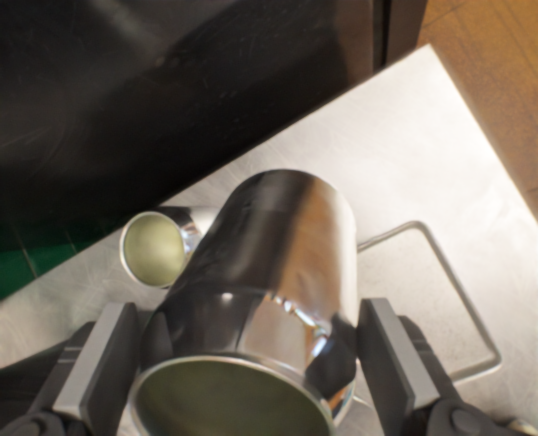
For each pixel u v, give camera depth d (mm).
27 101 267
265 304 98
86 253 432
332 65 463
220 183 386
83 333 103
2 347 470
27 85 253
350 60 475
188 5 255
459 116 326
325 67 459
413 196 338
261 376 154
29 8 202
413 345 100
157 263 339
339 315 110
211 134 485
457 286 326
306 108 567
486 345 324
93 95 296
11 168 338
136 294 417
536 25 1079
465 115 325
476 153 323
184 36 282
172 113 384
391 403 91
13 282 559
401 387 85
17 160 331
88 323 106
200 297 101
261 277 105
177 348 96
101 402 86
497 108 1112
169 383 133
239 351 92
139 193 568
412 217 339
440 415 76
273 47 358
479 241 325
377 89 343
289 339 95
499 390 325
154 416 115
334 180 356
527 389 319
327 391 97
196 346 94
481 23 1115
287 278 107
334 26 375
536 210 1094
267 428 135
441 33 1144
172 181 589
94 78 278
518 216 317
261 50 352
